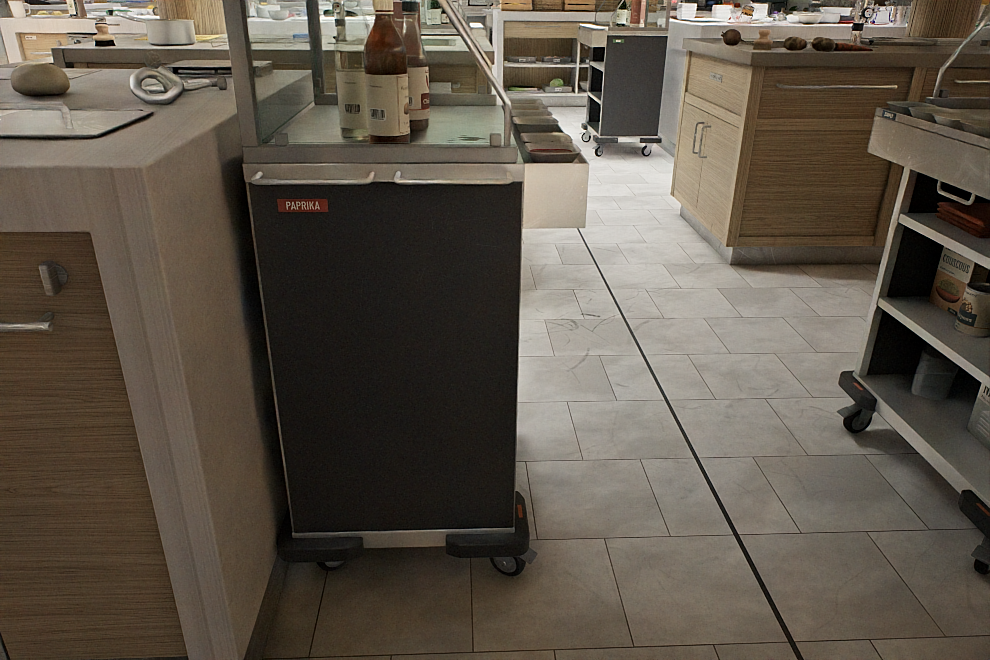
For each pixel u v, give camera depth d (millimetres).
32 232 903
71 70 1766
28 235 904
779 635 1395
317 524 1404
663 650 1360
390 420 1314
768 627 1412
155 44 2834
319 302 1212
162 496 1041
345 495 1378
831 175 3105
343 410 1301
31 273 925
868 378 2006
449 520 1415
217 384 1093
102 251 887
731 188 3127
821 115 2997
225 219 1140
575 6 7278
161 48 2722
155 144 959
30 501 1070
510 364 1278
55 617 1165
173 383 966
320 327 1231
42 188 852
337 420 1309
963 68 2933
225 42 2747
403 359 1264
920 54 2881
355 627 1402
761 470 1877
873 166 3097
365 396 1291
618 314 2775
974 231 1650
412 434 1329
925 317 1800
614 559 1577
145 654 1207
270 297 1204
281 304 1210
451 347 1259
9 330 912
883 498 1777
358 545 1404
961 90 2970
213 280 1080
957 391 1945
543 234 3678
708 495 1781
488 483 1383
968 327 1699
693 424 2073
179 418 989
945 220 1760
